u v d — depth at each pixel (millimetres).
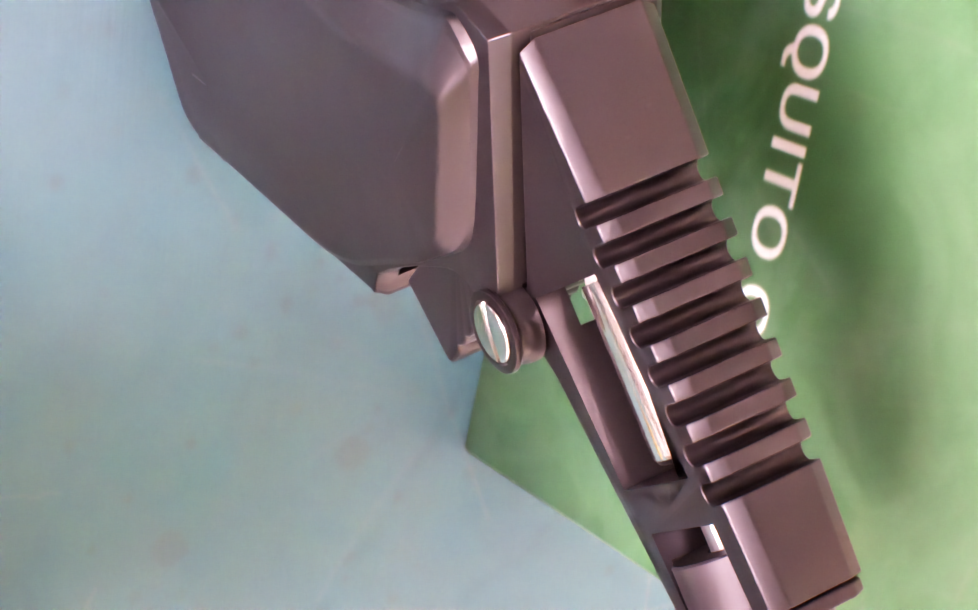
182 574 392
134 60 363
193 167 373
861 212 331
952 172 317
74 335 370
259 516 396
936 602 315
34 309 366
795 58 345
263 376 389
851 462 330
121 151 366
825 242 337
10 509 373
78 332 371
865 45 333
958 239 315
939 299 318
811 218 340
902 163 325
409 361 403
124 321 374
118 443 379
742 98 354
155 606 391
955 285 315
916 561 319
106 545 383
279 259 385
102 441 378
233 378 387
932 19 322
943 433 316
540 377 394
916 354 321
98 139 363
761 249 349
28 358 368
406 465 408
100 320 372
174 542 389
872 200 330
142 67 364
